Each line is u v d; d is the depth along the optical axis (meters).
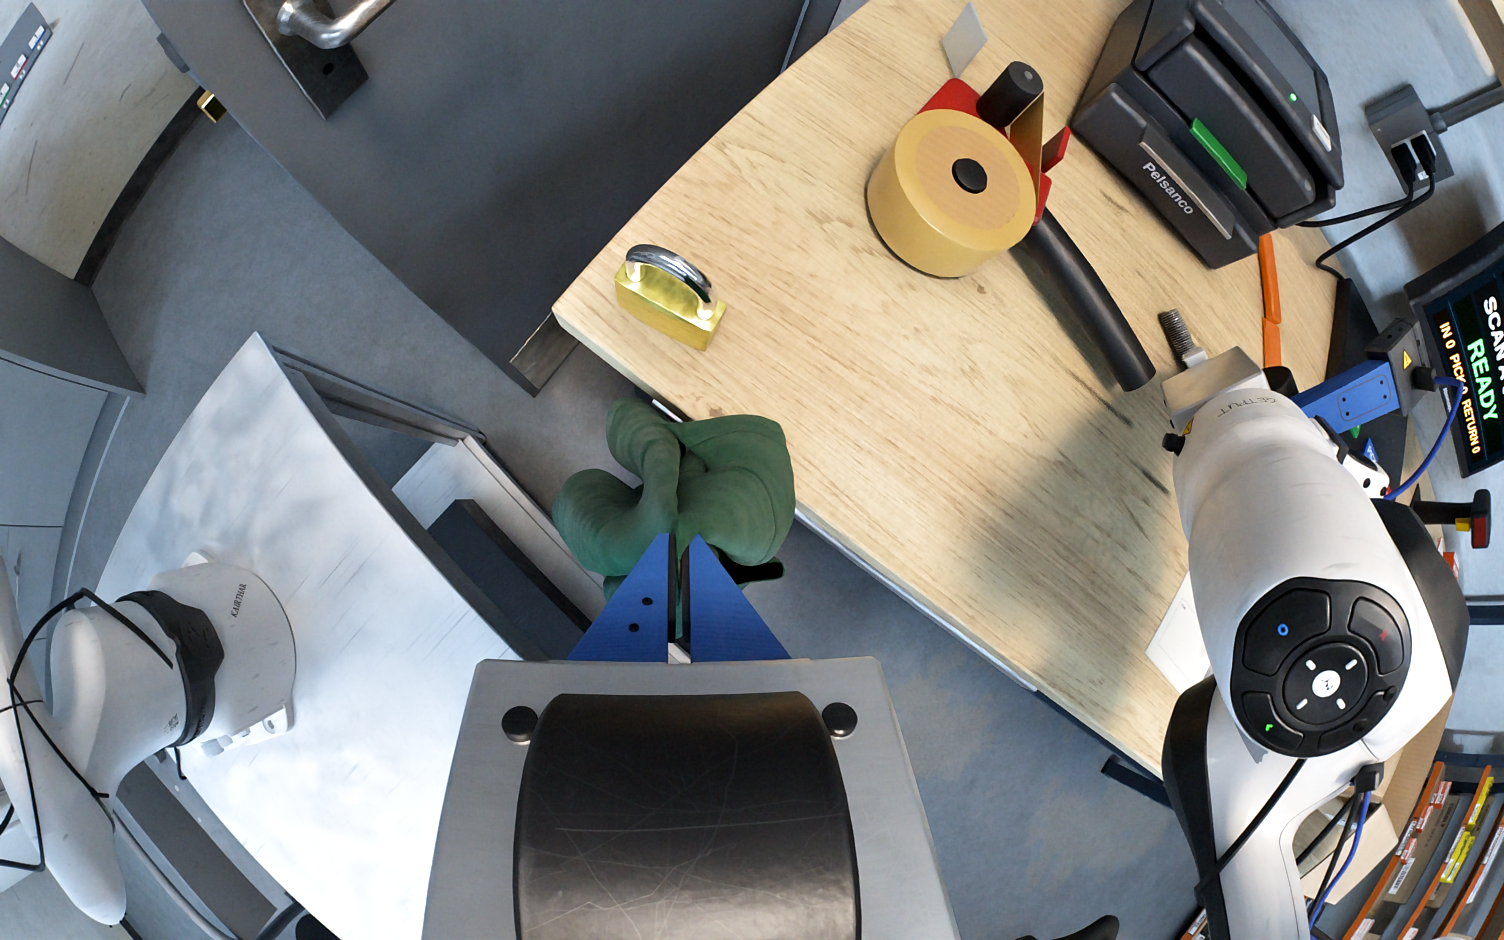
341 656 0.394
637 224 0.337
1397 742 0.117
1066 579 0.375
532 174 0.571
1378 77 0.287
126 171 0.826
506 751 0.076
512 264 0.681
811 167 0.363
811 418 0.348
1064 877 1.329
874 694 0.093
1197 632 0.399
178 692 0.237
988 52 0.408
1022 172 0.333
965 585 0.359
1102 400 0.393
